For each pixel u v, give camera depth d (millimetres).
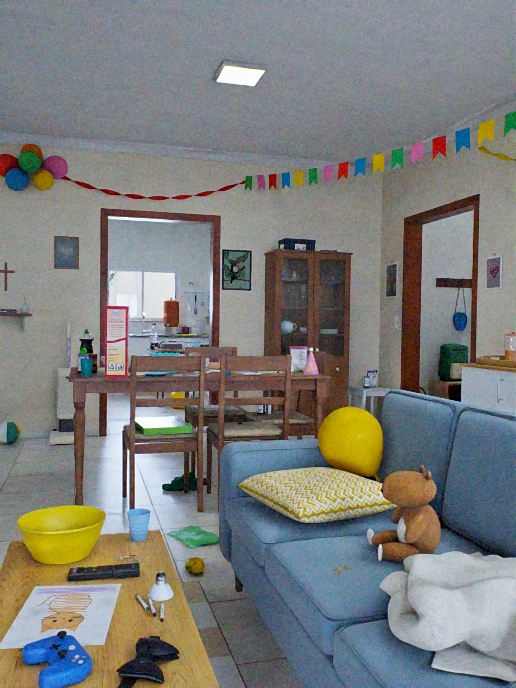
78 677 1121
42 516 1820
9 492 3889
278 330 5913
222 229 6115
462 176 5175
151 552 1775
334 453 2280
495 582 1249
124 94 4582
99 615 1386
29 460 4797
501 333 4682
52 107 4880
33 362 5676
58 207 5692
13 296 5612
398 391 2426
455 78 4206
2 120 5211
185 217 5999
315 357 4335
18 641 1269
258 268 6227
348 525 2003
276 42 3707
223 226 6116
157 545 1832
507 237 4622
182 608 1428
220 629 2165
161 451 3484
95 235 5789
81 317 5778
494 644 1169
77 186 5731
